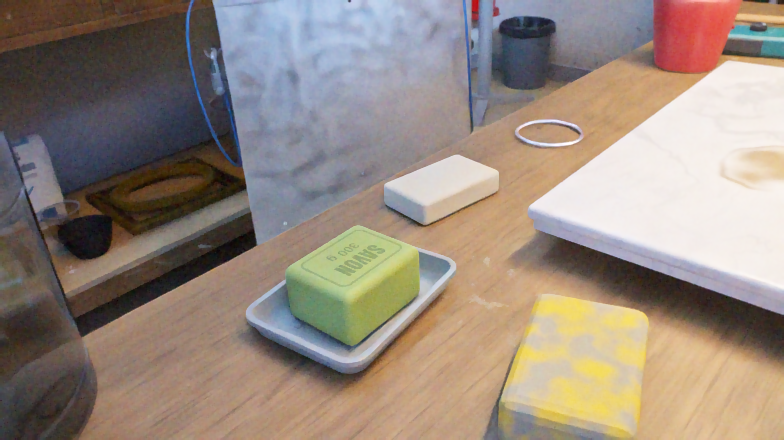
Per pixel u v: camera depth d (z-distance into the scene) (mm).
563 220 444
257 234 1260
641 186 477
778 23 1023
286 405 359
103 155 2081
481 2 2677
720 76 688
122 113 2085
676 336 393
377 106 1201
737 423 333
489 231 512
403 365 383
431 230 518
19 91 1840
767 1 2254
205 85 2280
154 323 430
